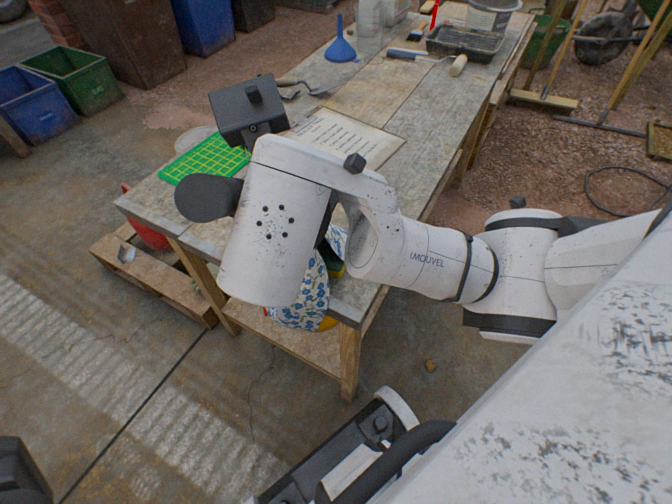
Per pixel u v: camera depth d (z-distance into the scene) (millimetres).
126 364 1414
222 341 1470
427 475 59
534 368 69
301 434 1247
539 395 63
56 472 1185
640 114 2499
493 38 1292
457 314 1533
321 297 638
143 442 1238
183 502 1129
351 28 1469
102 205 1990
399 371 1381
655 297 72
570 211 1914
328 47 1294
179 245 983
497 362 1398
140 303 1589
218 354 1435
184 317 1542
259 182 237
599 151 2241
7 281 1675
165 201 832
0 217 1942
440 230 320
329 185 243
